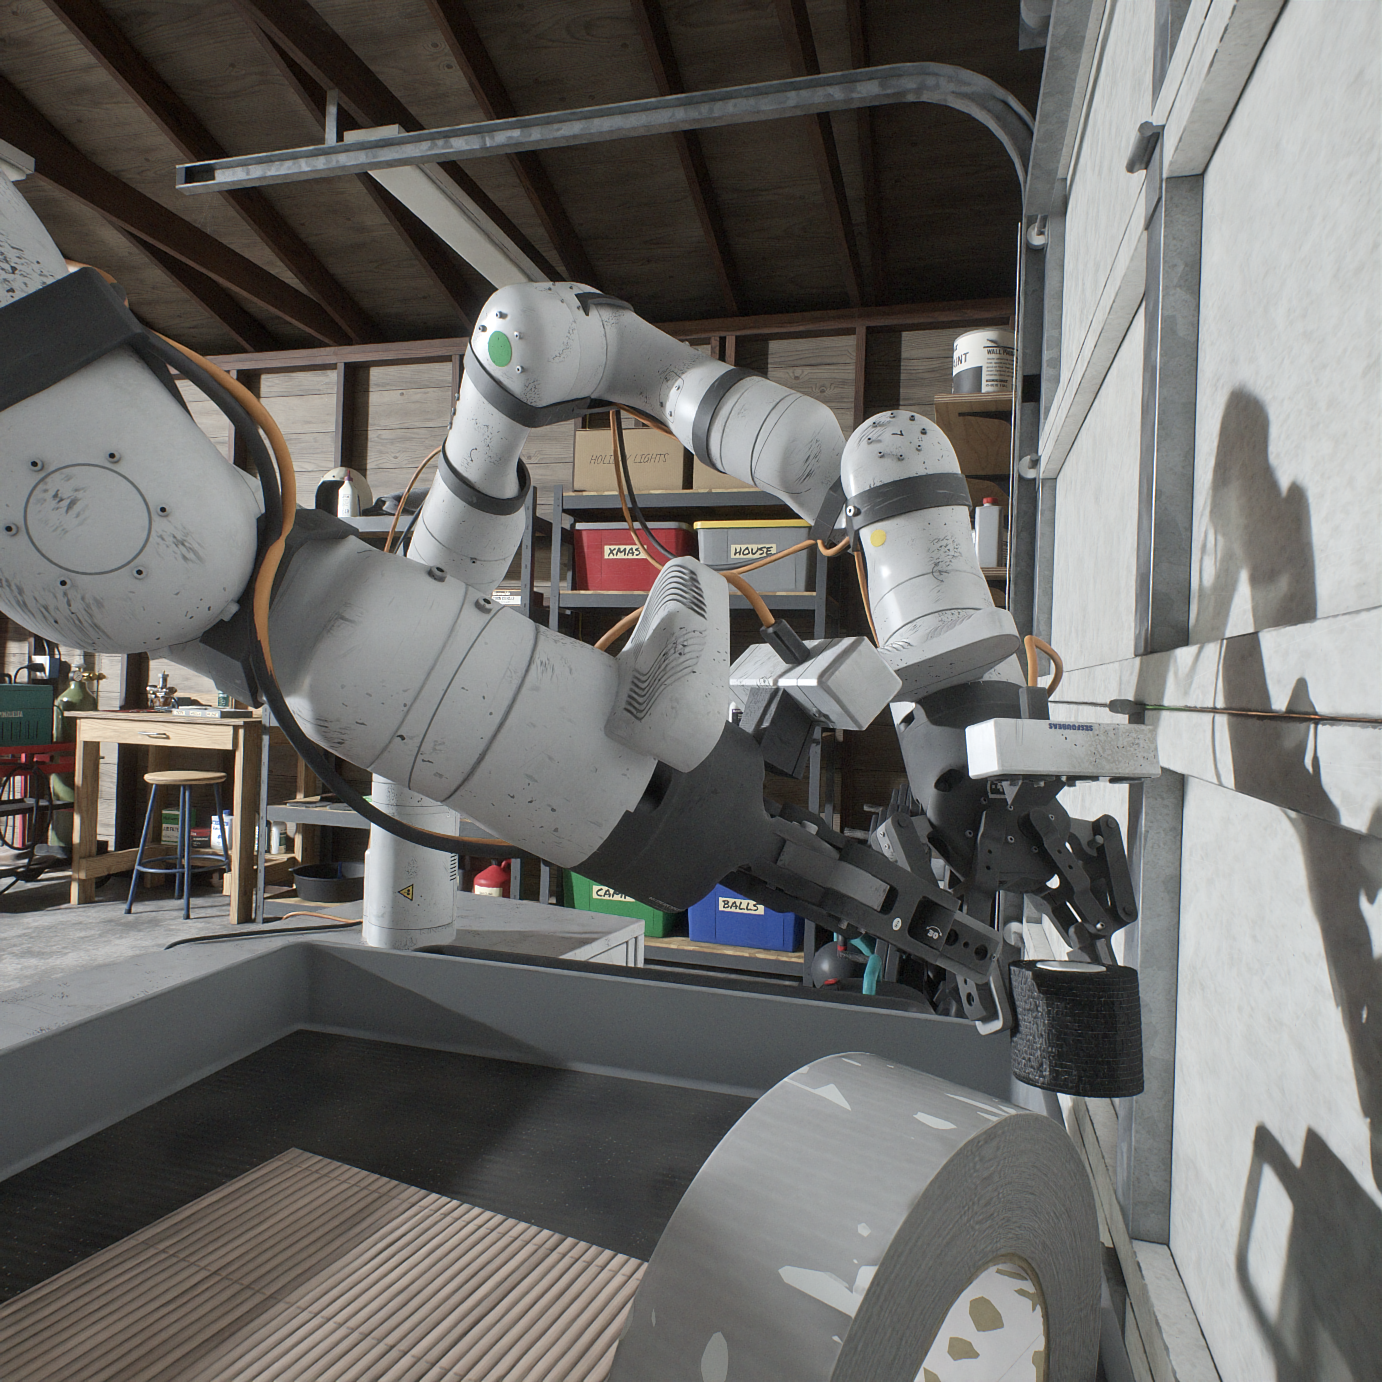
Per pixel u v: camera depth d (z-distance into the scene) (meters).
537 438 4.248
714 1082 0.566
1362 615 0.377
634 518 4.004
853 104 2.106
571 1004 0.592
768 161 3.362
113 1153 0.466
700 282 4.005
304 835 4.322
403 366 4.436
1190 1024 0.737
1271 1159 0.549
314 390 4.566
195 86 3.319
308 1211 0.414
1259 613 0.603
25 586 0.233
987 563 2.189
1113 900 0.473
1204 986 0.701
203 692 4.721
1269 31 0.616
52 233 4.154
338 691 0.276
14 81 3.383
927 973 2.991
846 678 0.327
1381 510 0.434
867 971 1.625
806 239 3.702
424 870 0.976
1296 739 0.444
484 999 0.608
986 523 2.191
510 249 3.294
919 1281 0.191
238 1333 0.336
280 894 4.064
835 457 0.642
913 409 3.806
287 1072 0.567
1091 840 0.492
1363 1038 0.435
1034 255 2.008
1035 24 1.969
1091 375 1.278
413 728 0.284
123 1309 0.347
